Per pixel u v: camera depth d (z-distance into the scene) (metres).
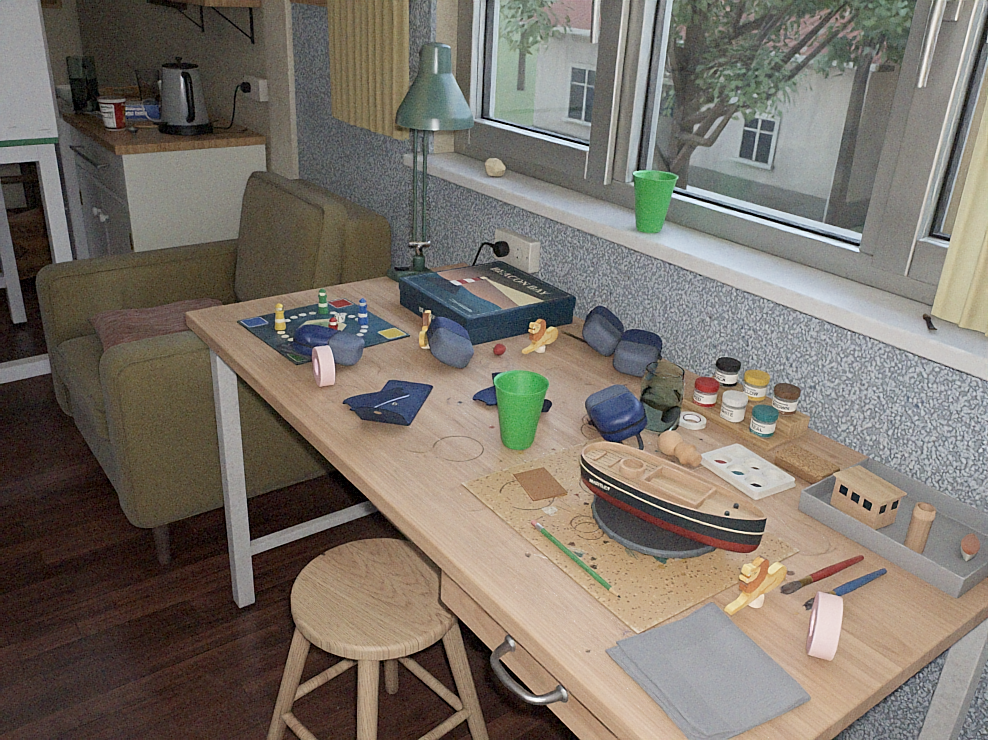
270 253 2.423
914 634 0.986
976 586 1.072
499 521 1.149
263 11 2.778
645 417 1.330
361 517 2.428
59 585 2.108
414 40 2.162
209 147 2.876
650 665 0.906
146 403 1.957
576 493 1.215
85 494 2.465
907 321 1.261
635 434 1.323
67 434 2.764
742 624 0.988
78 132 3.138
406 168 2.321
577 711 0.960
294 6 2.640
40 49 2.415
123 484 2.033
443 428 1.374
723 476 1.273
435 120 1.524
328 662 1.919
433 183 2.230
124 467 2.008
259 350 1.613
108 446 2.177
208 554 2.245
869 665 0.938
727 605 0.988
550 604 1.003
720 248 1.560
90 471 2.575
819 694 0.895
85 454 2.660
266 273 2.443
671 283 1.641
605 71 1.736
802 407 1.463
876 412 1.353
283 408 1.429
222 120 3.220
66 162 3.290
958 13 1.177
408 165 2.199
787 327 1.452
